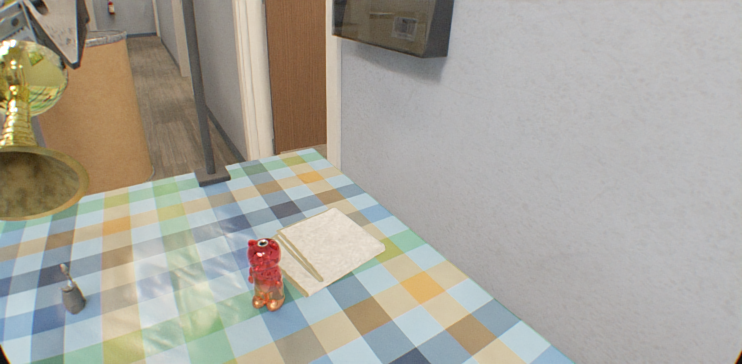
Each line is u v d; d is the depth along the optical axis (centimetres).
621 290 45.0
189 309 40.3
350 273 47.5
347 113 99.8
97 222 53.7
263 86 194.9
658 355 41.4
